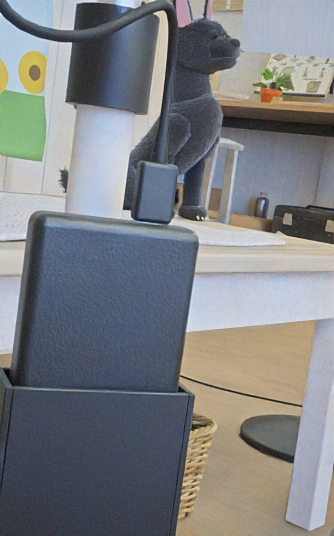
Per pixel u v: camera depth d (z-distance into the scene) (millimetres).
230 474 1312
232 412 1648
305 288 1044
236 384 1870
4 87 1429
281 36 1341
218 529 1109
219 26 1217
